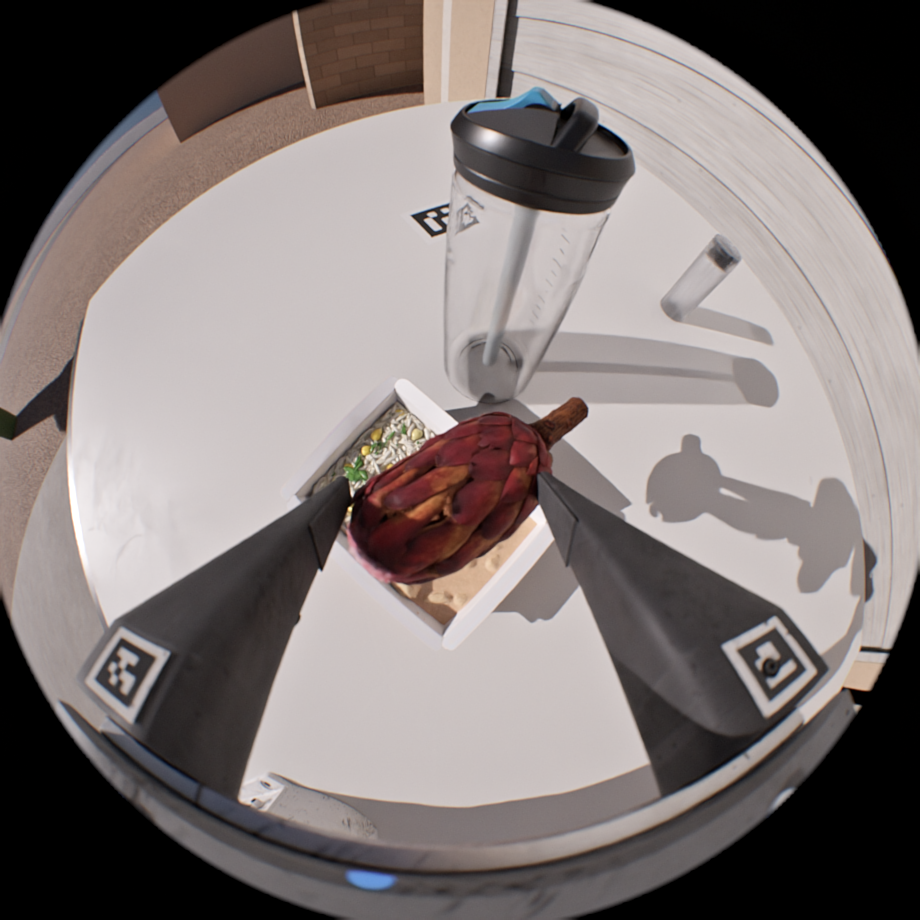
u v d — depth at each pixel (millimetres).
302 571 80
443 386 288
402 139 396
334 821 159
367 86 1806
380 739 219
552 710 230
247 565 64
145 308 309
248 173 384
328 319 301
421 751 217
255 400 281
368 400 237
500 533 123
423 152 382
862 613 225
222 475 265
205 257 327
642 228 358
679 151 379
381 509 108
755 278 367
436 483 113
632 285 327
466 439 127
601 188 79
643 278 331
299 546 81
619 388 295
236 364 289
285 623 66
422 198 347
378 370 290
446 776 210
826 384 382
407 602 216
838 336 291
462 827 189
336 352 293
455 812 196
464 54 459
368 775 206
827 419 314
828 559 260
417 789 205
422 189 353
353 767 208
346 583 251
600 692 234
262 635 55
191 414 276
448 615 224
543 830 186
